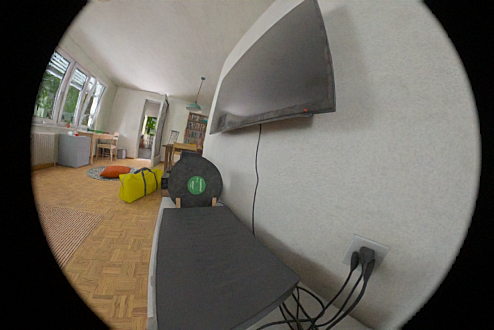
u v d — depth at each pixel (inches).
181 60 60.73
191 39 43.33
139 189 40.05
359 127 7.95
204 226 12.26
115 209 25.40
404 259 2.66
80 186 20.68
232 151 28.84
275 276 6.71
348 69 8.43
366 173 7.15
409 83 3.81
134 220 26.48
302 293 6.82
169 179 17.90
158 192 54.42
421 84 2.96
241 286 5.51
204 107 159.85
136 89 94.92
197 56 58.58
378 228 5.29
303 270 9.38
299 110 9.29
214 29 38.39
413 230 2.98
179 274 5.11
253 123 15.51
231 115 22.17
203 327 2.03
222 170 33.11
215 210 16.96
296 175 13.22
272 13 22.99
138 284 8.99
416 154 3.86
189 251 7.77
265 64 14.64
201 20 31.98
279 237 13.47
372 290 3.31
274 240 14.04
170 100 128.31
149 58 51.27
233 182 26.34
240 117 18.59
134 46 35.75
